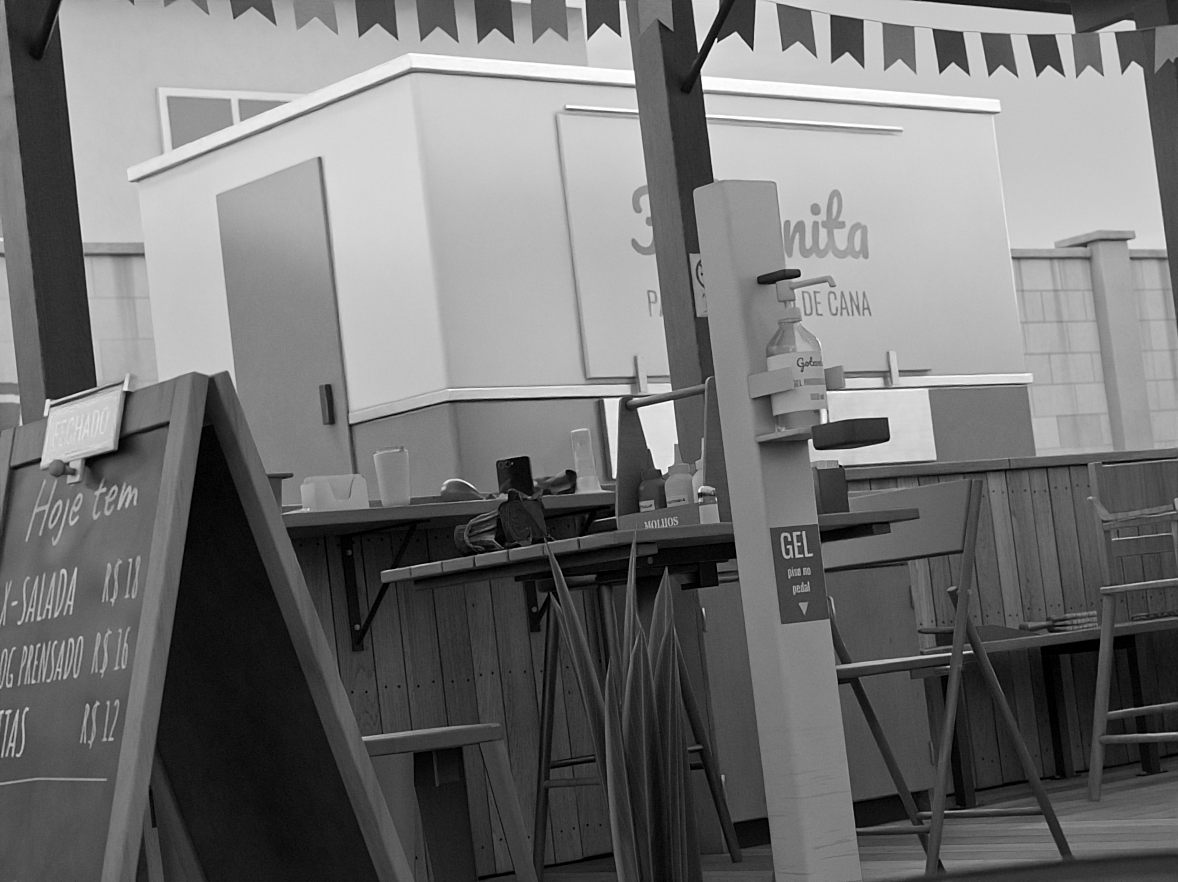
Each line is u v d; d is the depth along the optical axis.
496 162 9.621
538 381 9.618
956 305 11.199
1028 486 8.234
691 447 7.494
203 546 2.897
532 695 6.958
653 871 3.689
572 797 6.996
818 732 3.520
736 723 6.779
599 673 7.105
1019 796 7.537
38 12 6.303
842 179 10.794
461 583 4.736
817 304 10.602
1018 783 8.057
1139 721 7.819
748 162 10.446
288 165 10.015
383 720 6.662
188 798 3.114
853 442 3.395
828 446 3.422
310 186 9.880
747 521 3.536
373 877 2.862
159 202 10.703
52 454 2.948
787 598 3.515
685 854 3.723
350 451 9.768
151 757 2.652
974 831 6.521
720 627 6.787
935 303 11.112
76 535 2.885
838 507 4.753
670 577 6.836
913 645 7.203
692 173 7.522
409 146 9.449
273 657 2.865
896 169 11.021
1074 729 8.225
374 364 9.661
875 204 10.907
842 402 10.617
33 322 6.218
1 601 3.001
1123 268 16.944
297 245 9.958
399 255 9.520
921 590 7.890
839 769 3.534
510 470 6.875
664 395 5.078
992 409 11.266
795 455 3.557
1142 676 7.816
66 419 2.940
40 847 2.780
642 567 4.696
